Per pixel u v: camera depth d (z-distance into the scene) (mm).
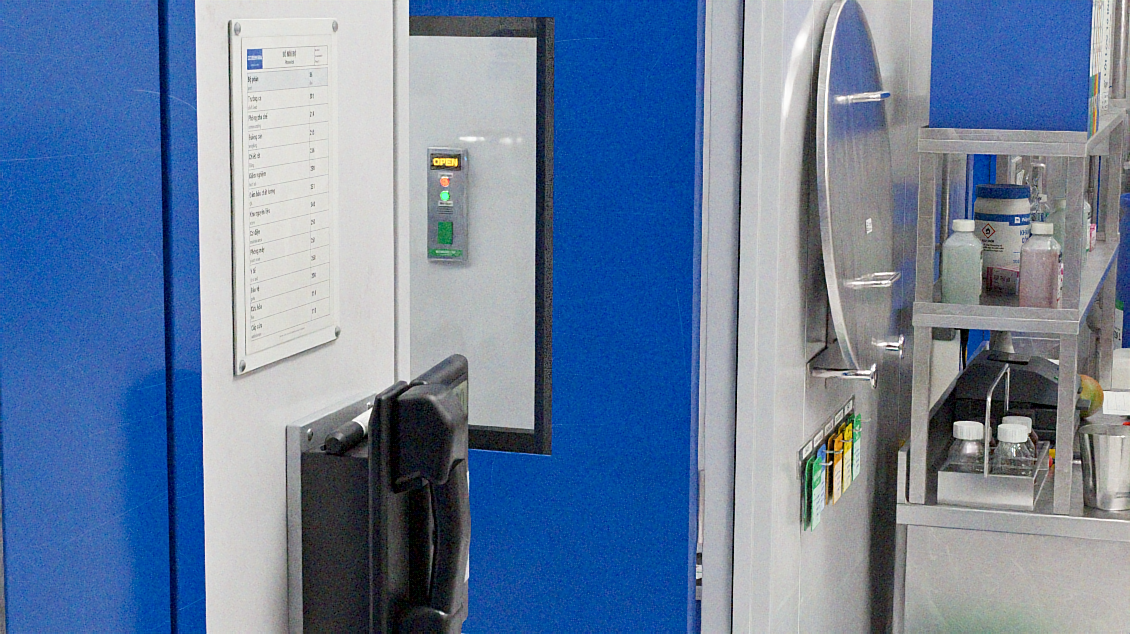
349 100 1595
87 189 1236
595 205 3157
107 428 1272
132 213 1288
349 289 1613
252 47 1424
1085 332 10345
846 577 3895
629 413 3184
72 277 1225
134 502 1309
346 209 1600
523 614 3286
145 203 1303
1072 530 3940
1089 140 3925
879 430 4185
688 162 3102
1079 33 3888
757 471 3191
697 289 3150
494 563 3290
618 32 3109
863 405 3980
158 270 1323
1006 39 3927
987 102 3953
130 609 1311
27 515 1191
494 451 3264
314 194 1533
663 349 3153
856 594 4016
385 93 1662
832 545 3733
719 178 3145
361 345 1641
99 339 1258
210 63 1376
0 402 1160
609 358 3183
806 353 3406
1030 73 3923
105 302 1262
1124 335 8169
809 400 3452
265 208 1456
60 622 1231
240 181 1418
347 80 1589
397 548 1507
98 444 1263
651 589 3212
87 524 1255
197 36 1356
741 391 3166
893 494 4413
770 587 3211
